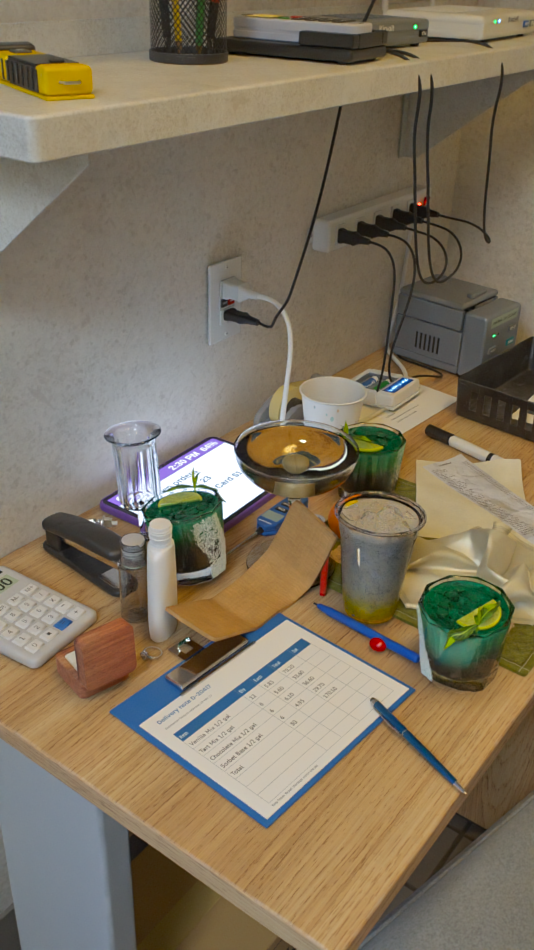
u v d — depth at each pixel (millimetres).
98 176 1059
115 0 999
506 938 1000
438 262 1834
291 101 873
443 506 1239
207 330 1312
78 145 687
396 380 1517
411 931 1011
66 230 1047
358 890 738
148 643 989
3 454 1078
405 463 1350
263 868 753
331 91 919
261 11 1180
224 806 806
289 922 712
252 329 1399
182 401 1318
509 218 1747
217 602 1034
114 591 1053
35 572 1093
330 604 1056
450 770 848
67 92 714
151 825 786
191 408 1340
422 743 876
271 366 1473
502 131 1692
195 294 1265
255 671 949
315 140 1374
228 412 1418
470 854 1110
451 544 1133
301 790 819
